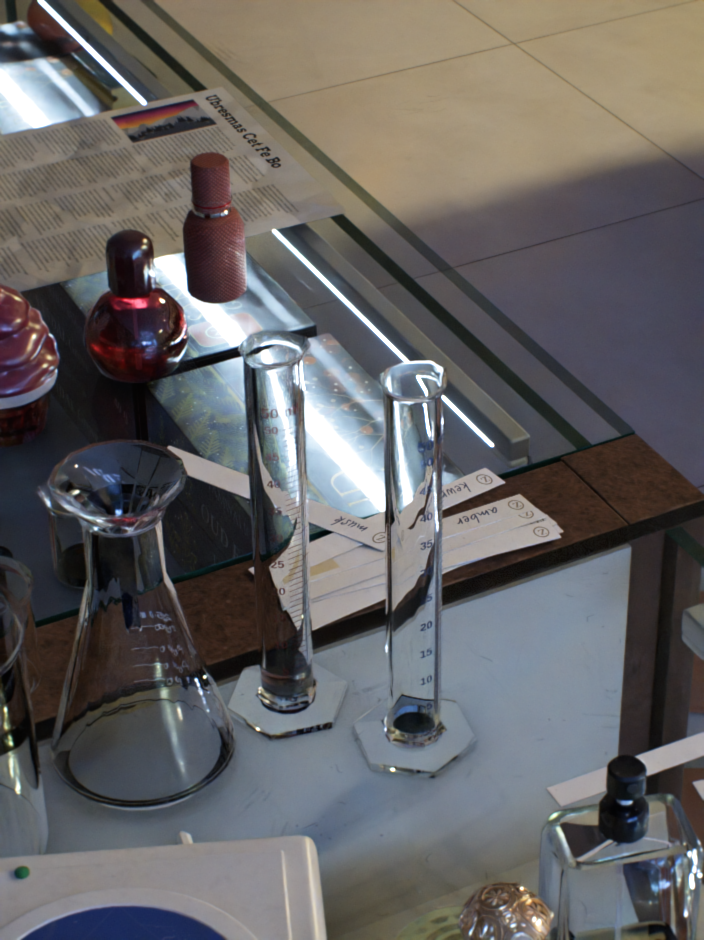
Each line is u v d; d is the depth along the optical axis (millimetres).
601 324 3008
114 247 1249
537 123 3500
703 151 3413
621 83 3612
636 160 3393
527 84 3615
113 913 891
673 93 3579
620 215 3253
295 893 906
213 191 1325
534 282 3101
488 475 1210
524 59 3692
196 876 911
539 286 3092
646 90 3589
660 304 3048
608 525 1174
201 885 907
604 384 2887
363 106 3559
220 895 902
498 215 3260
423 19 3829
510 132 3476
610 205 3279
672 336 2980
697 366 2919
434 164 3393
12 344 1205
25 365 1210
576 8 3856
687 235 3202
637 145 3433
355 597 1126
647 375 2903
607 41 3744
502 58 3696
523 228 3227
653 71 3646
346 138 3469
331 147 3445
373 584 1134
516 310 3041
